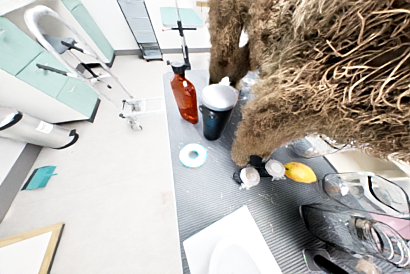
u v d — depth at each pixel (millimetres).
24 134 860
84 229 823
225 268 175
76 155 1105
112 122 1346
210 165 326
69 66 594
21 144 992
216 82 370
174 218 898
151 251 789
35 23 481
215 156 342
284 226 261
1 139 895
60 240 784
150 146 1217
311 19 69
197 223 252
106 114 1404
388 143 77
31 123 877
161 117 1446
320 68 70
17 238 607
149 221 876
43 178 941
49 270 703
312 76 74
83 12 1522
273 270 215
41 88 869
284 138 242
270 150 321
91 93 1330
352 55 61
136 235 827
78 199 917
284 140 244
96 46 1647
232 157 326
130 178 1031
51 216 848
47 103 968
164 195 979
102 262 744
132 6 1486
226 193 289
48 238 720
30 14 473
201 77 568
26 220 825
